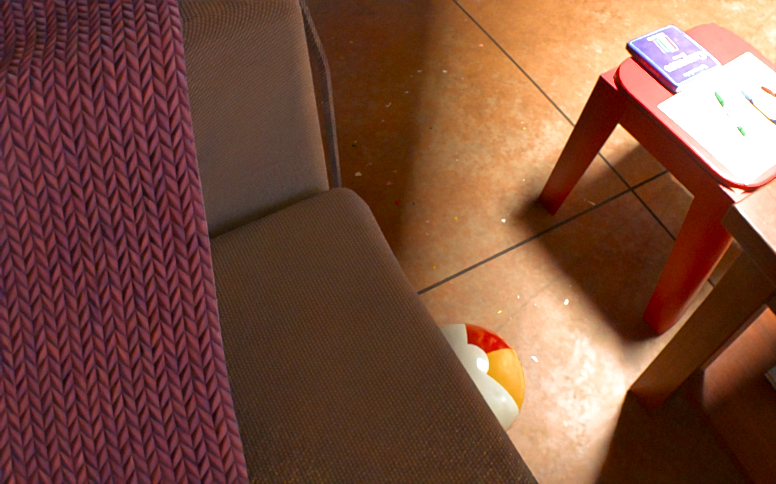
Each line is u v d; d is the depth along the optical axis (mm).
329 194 509
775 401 742
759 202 541
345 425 408
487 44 1279
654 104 773
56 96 333
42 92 330
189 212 362
